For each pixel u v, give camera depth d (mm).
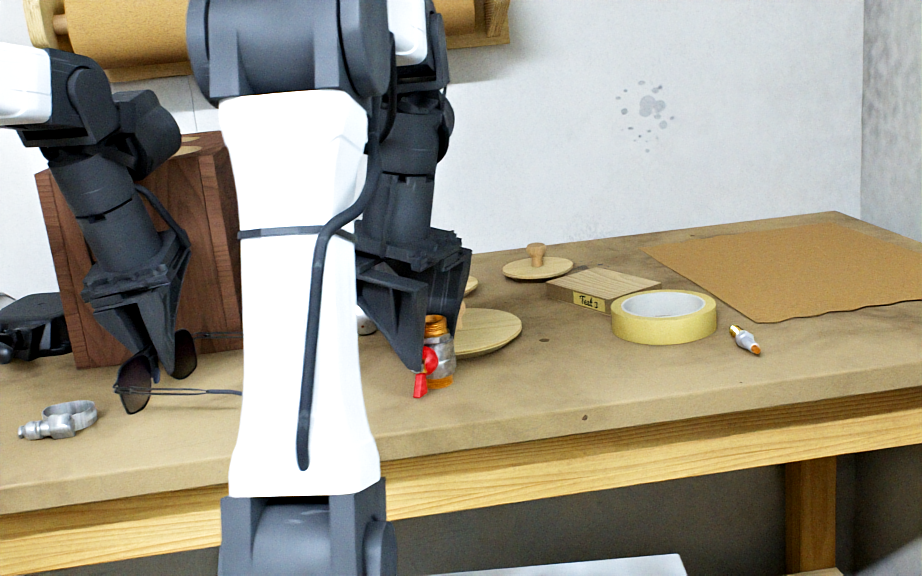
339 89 455
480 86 1220
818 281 1001
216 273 938
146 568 1334
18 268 1205
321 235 443
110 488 709
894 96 1211
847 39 1265
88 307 931
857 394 770
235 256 970
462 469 791
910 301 913
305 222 452
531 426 740
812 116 1286
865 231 1190
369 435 484
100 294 804
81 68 750
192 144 1047
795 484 1367
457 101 1221
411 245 748
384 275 743
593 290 985
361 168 1228
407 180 736
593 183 1272
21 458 746
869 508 1412
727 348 836
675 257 1150
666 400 749
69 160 776
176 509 768
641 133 1263
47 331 997
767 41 1252
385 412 767
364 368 873
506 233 1275
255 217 456
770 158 1294
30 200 1186
